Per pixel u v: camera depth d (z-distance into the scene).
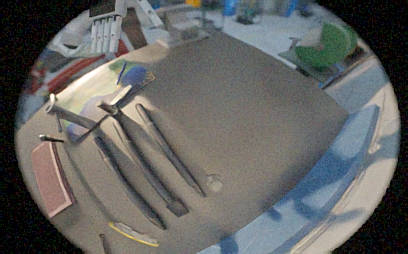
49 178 0.188
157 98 0.278
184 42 0.359
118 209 0.186
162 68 0.319
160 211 0.189
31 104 0.719
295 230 0.107
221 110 0.266
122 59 0.343
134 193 0.190
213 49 0.357
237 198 0.200
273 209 0.181
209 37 0.393
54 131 0.245
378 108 0.179
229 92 0.284
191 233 0.174
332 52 0.253
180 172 0.203
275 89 0.292
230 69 0.316
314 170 0.204
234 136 0.244
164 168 0.220
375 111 0.175
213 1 1.181
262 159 0.227
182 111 0.264
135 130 0.248
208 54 0.344
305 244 0.089
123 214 0.182
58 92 1.225
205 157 0.229
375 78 0.299
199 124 0.253
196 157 0.228
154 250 0.156
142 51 0.361
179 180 0.212
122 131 0.230
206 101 0.274
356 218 0.074
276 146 0.236
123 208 0.187
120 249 0.150
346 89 0.550
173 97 0.278
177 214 0.179
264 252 0.099
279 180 0.211
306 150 0.232
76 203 0.181
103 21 0.136
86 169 0.212
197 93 0.282
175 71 0.312
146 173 0.199
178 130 0.248
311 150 0.232
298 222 0.117
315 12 3.469
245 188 0.207
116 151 0.230
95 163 0.218
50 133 0.242
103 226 0.168
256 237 0.135
